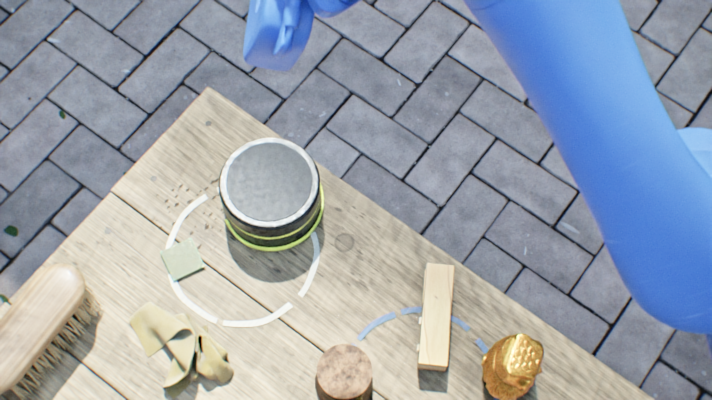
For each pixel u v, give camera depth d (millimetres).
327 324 1144
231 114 1249
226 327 1140
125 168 2099
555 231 2060
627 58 508
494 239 2051
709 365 1953
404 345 1136
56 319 1077
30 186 2079
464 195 2089
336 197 1207
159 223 1190
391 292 1160
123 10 2254
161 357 1125
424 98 2178
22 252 2022
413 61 2215
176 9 2258
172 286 1158
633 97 509
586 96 512
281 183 1140
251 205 1128
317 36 2237
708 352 1964
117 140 2125
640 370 1947
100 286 1157
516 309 1155
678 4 2287
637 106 510
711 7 2287
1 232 2038
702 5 2287
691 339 1973
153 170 1217
